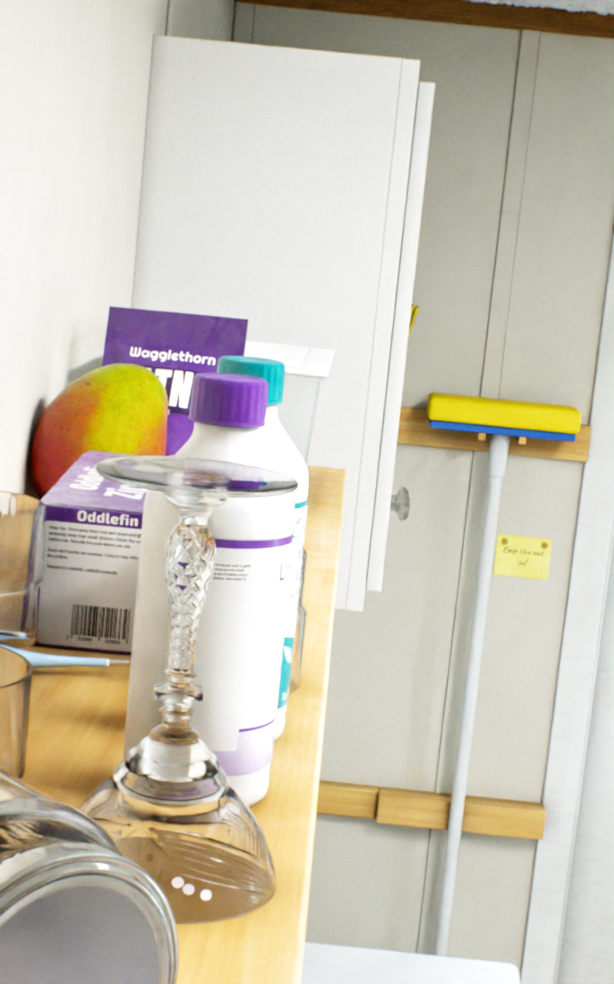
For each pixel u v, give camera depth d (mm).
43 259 1348
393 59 1841
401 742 2956
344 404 1902
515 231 2806
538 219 2806
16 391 1293
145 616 758
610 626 3008
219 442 750
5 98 1153
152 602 754
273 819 766
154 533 751
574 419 2755
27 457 1365
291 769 837
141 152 1848
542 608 2910
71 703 909
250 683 756
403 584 2911
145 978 490
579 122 2779
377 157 1858
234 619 746
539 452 2852
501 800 2954
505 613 2913
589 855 3076
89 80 1475
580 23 2746
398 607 2918
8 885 453
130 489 1076
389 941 3014
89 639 1011
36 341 1353
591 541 2878
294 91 1849
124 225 1775
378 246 1873
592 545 2879
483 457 2867
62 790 777
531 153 2790
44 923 462
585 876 3083
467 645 2919
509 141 2784
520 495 2880
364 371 1895
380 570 1953
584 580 2889
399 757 2960
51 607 1008
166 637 750
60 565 1004
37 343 1358
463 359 2847
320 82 1847
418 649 2928
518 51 2765
